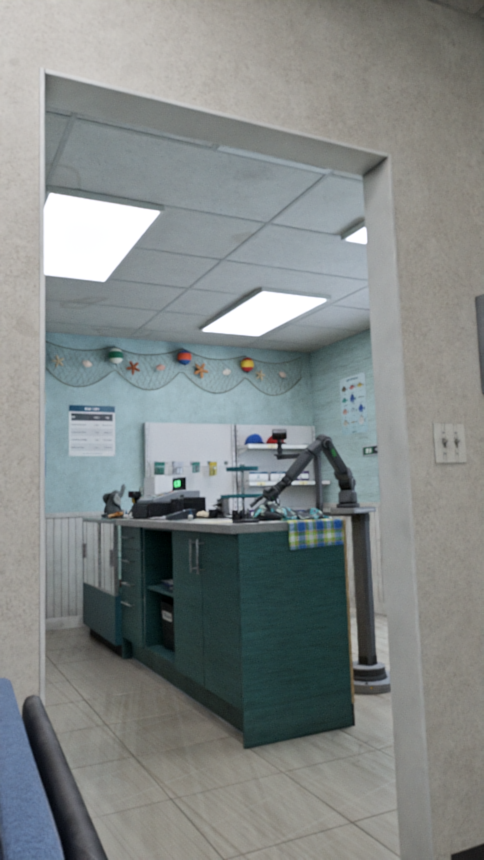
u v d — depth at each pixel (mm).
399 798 1830
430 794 1744
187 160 3002
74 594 5734
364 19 1948
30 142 1473
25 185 1457
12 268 1425
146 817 2228
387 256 1920
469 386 1968
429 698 1777
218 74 1707
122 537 4393
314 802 2298
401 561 1840
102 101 1615
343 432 6480
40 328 1433
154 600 4158
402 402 1848
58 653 4741
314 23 1864
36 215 1460
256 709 2848
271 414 6786
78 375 5962
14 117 1463
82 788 2472
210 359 6541
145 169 3071
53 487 5758
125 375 6154
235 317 5495
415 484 1838
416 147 1982
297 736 2918
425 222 1964
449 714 1801
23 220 1447
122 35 1600
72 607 5715
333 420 6645
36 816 345
